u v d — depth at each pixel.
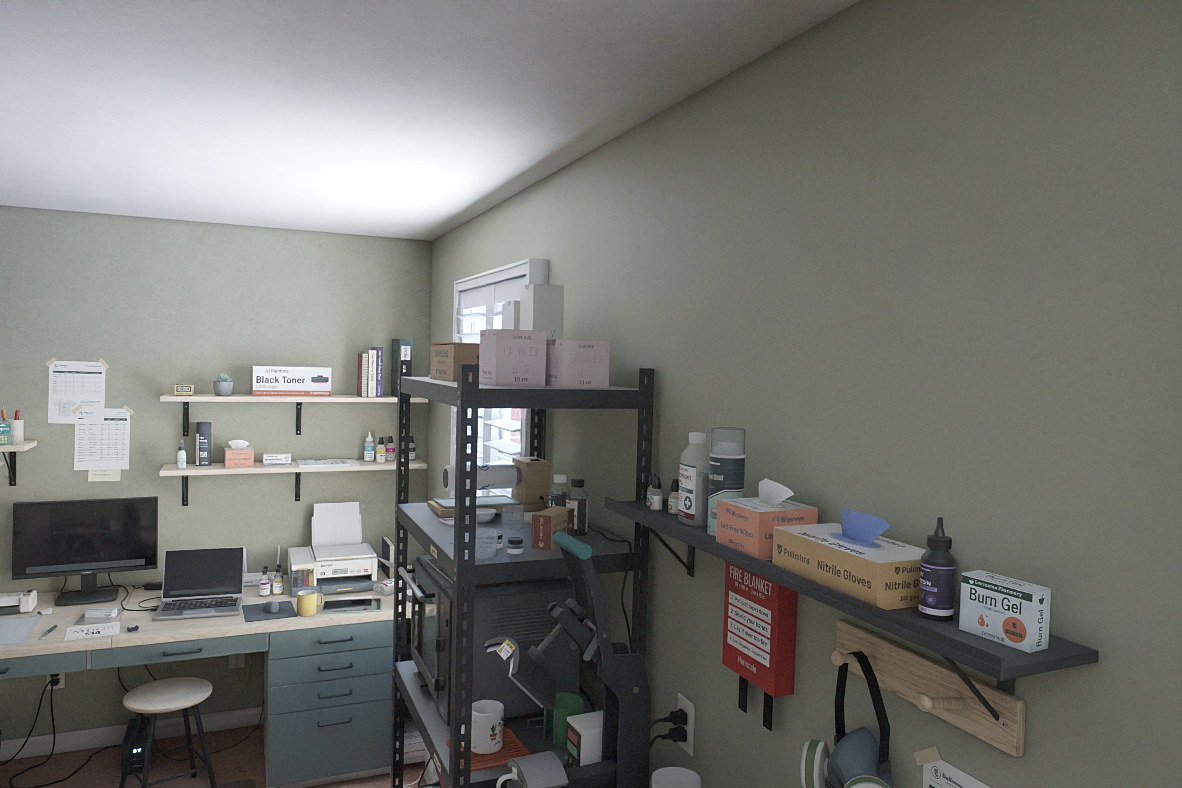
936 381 1.156
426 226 3.765
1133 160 0.902
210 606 3.422
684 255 1.820
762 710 1.530
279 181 2.844
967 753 1.099
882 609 1.028
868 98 1.288
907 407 1.206
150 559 3.606
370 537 4.182
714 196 1.707
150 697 3.192
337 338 4.073
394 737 2.449
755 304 1.566
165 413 3.777
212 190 3.038
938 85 1.158
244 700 3.970
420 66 1.667
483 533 2.051
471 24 1.447
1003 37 1.059
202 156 2.501
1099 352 0.936
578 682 2.117
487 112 1.971
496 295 2.996
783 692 1.433
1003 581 0.957
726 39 1.483
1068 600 0.967
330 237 4.039
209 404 3.851
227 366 3.875
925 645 0.963
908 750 1.196
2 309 3.505
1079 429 0.957
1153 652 0.876
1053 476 0.987
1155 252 0.879
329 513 4.023
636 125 2.046
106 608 3.317
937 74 1.160
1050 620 0.989
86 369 3.641
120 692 3.751
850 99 1.326
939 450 1.150
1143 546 0.887
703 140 1.750
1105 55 0.932
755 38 1.475
